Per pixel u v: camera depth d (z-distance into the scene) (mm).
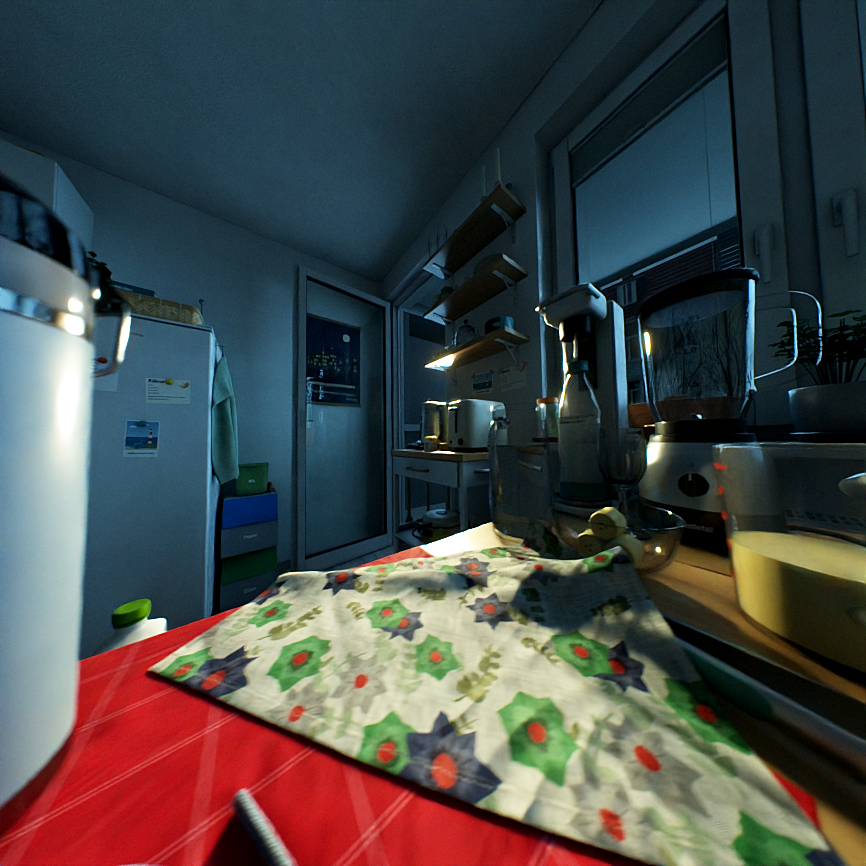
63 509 117
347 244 1984
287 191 1556
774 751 127
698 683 152
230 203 1627
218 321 1712
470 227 1222
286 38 965
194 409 1188
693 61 783
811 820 104
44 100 1126
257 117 1199
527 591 240
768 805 107
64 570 117
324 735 136
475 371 1402
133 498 1060
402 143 1314
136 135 1260
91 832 104
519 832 102
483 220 1184
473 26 945
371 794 114
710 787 113
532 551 349
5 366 99
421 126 1244
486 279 1152
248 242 1836
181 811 109
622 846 97
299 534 1746
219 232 1735
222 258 1739
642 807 107
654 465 407
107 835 103
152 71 1045
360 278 2368
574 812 106
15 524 101
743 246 694
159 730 141
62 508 116
